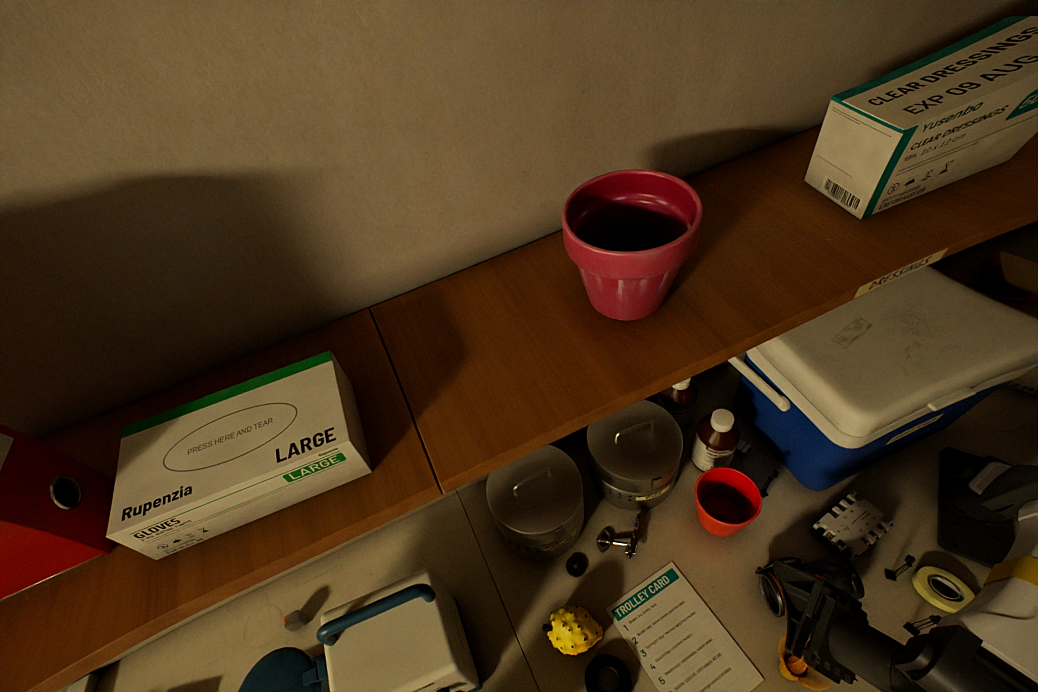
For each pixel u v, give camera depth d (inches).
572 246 22.00
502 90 23.30
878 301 37.42
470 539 41.45
